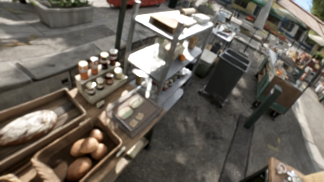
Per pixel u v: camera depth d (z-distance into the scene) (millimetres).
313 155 2201
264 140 2213
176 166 1446
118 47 1284
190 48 1914
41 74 1184
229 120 2406
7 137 563
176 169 1412
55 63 1355
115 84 1091
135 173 1207
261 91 2727
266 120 2704
